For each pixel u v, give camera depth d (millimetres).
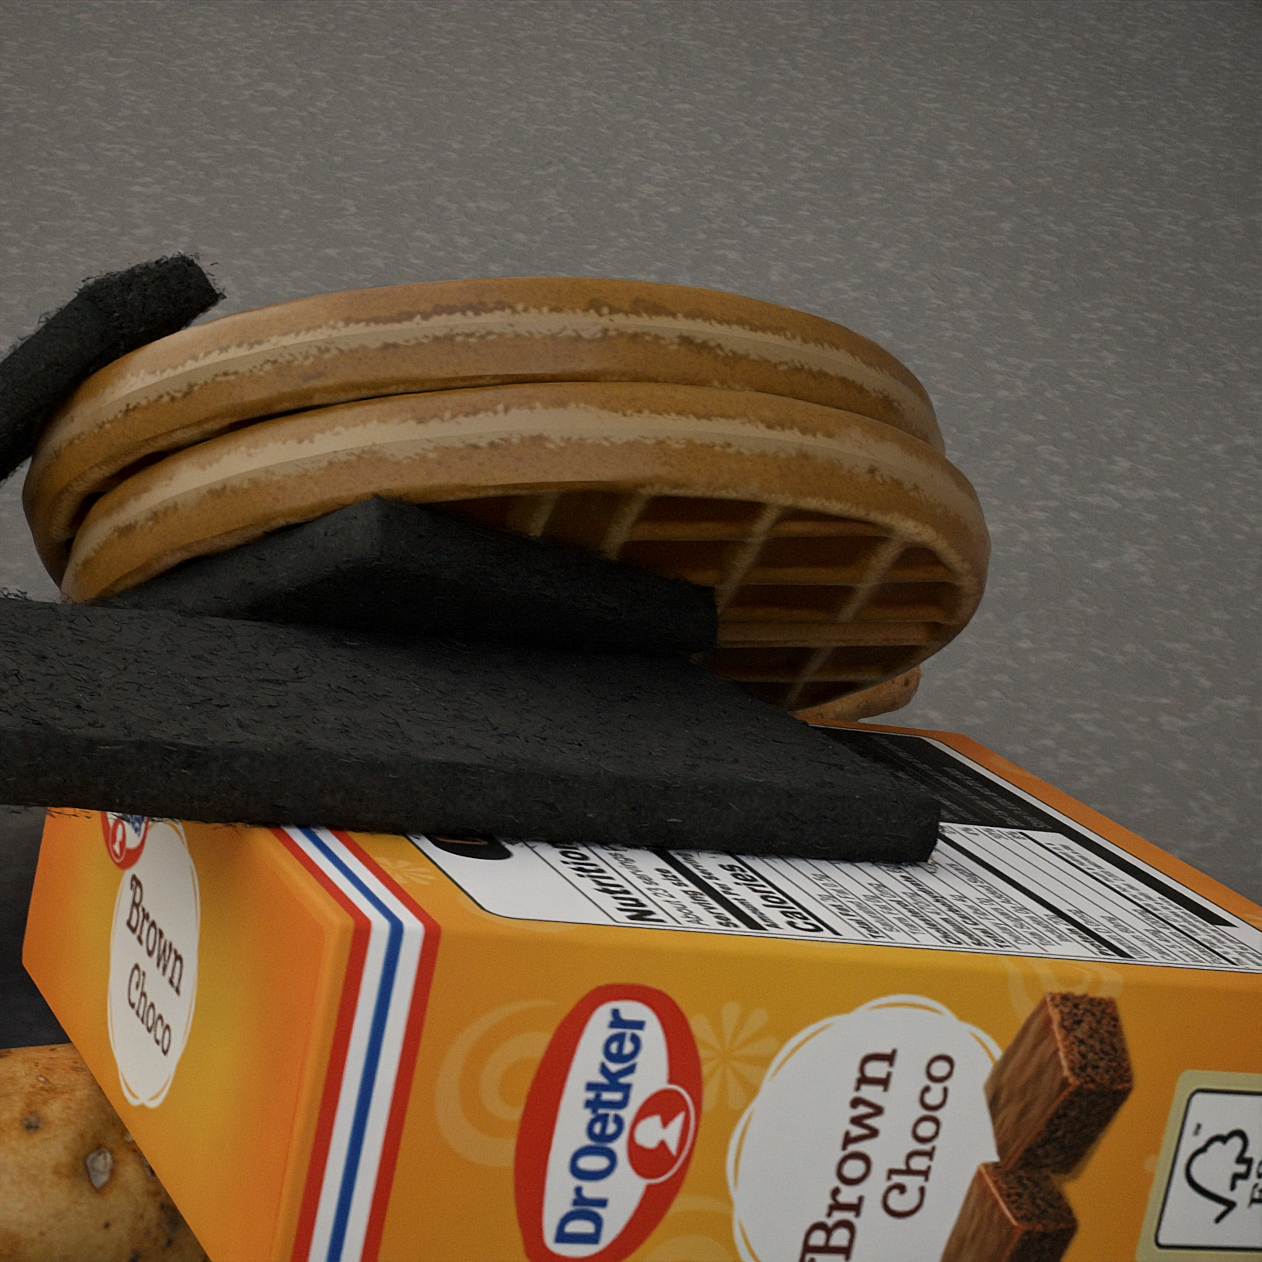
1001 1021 472
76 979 537
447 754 483
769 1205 464
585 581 567
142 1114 495
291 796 465
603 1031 447
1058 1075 479
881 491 561
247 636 536
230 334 551
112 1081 512
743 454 544
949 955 471
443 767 475
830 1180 467
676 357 548
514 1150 446
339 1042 431
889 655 651
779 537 576
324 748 469
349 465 539
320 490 540
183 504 554
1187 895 538
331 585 543
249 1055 452
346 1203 438
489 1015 439
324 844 462
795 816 505
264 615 551
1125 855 558
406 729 493
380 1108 436
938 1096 471
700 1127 457
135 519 563
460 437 536
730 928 462
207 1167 464
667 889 476
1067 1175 484
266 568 547
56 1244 511
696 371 549
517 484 535
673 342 548
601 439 537
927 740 621
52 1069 526
